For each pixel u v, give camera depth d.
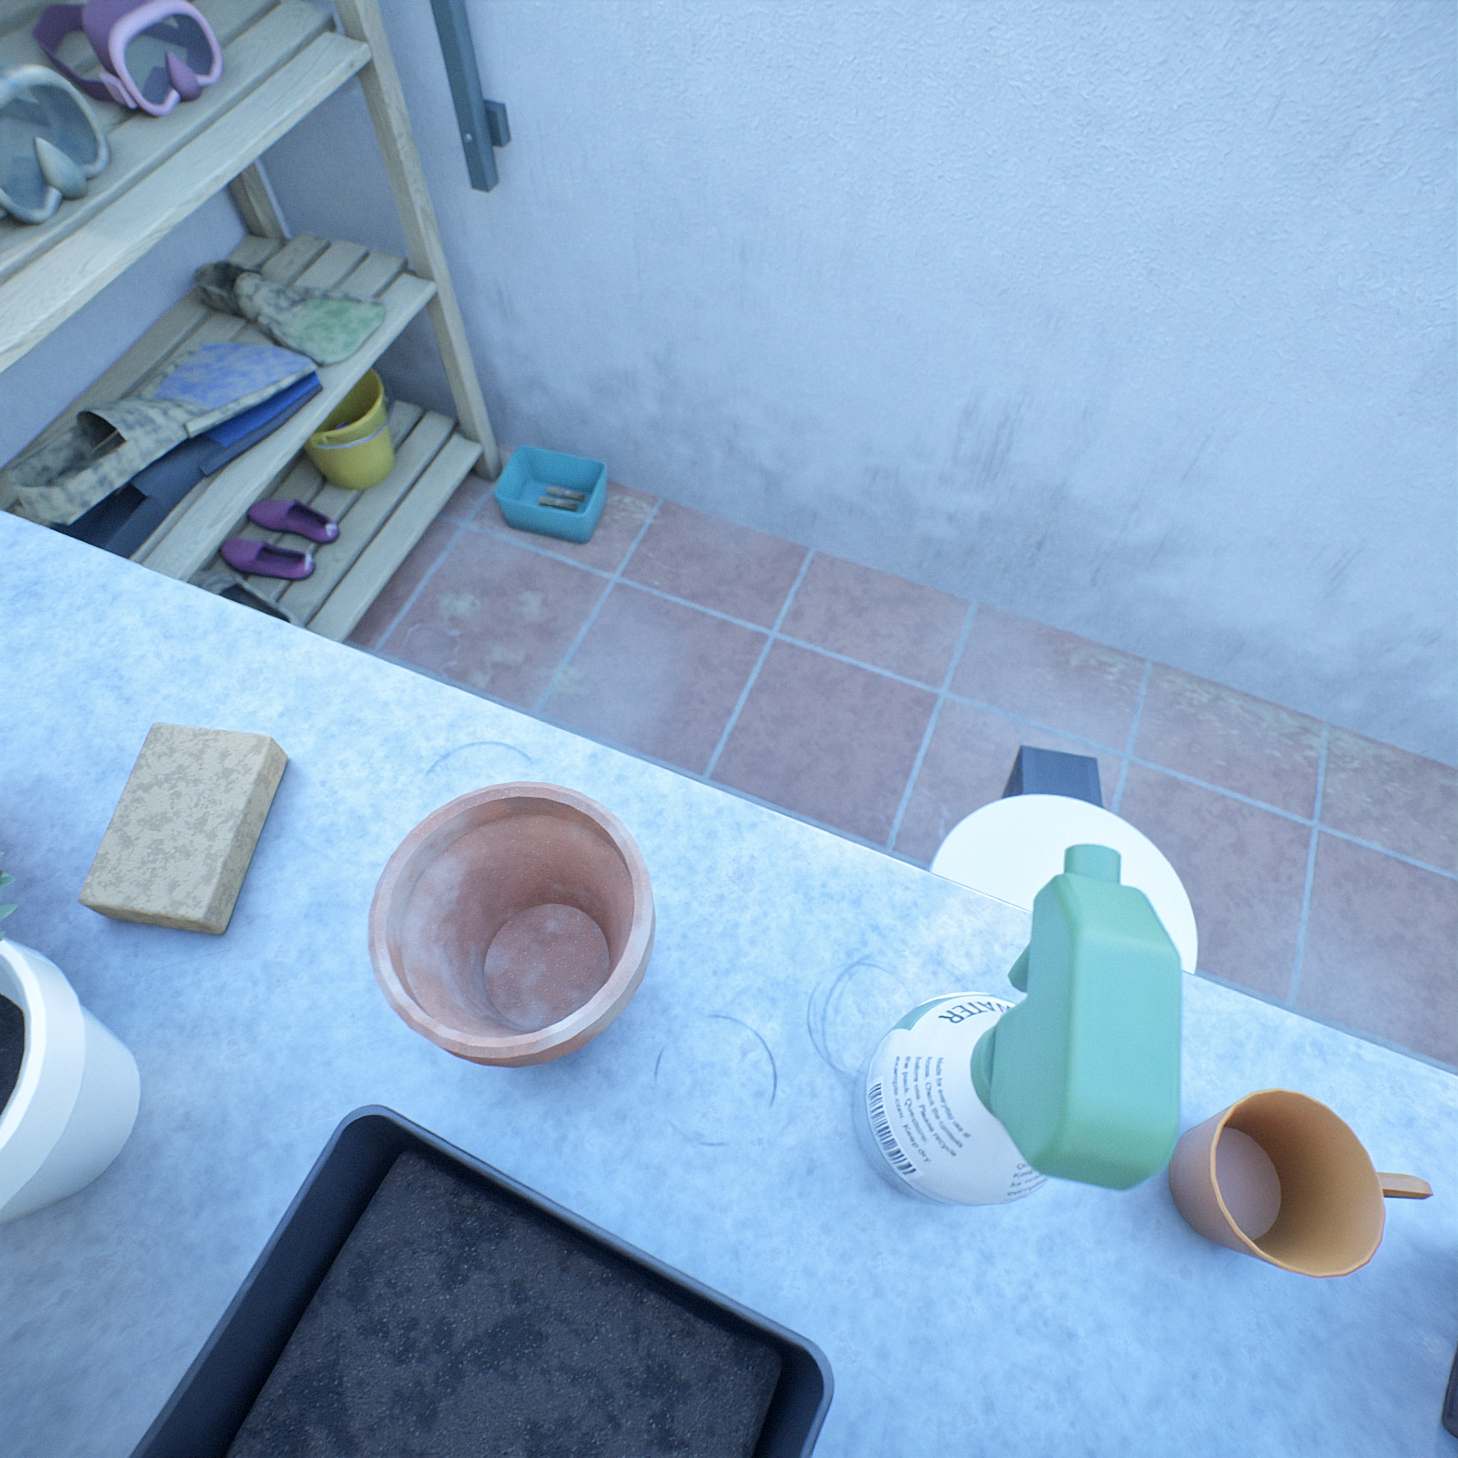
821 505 1.527
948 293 1.124
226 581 1.388
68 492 0.966
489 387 1.611
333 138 1.278
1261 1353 0.366
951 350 1.190
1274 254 0.932
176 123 0.944
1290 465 1.127
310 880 0.455
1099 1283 0.377
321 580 1.455
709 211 1.157
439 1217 0.352
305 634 0.523
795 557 1.615
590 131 1.123
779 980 0.435
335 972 0.434
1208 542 1.280
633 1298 0.340
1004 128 0.936
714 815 0.474
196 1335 0.364
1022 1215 0.390
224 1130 0.400
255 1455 0.316
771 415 1.406
